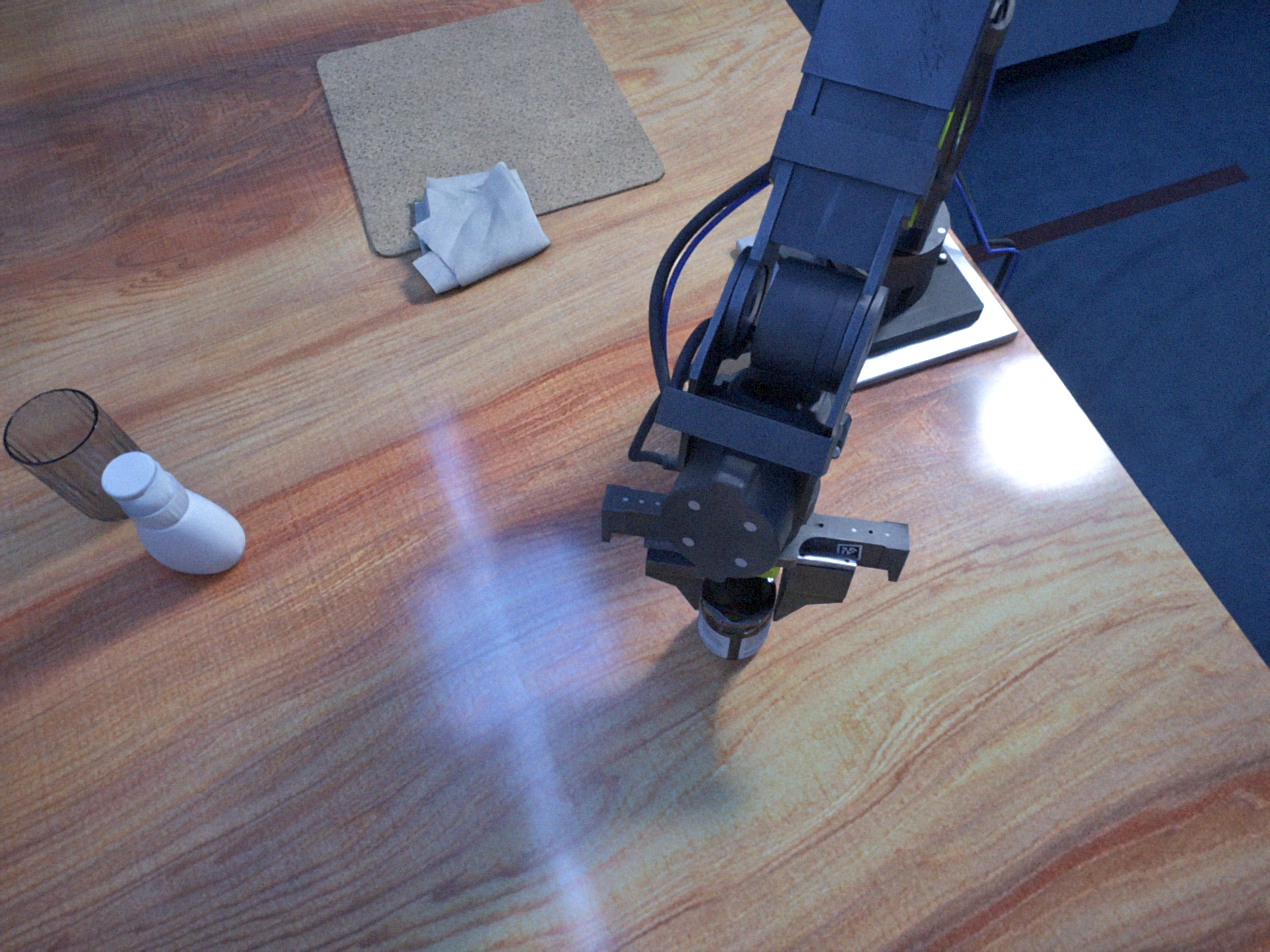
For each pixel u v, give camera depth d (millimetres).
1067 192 2003
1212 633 664
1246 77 2186
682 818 606
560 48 1006
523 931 573
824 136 407
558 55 1000
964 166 2048
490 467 743
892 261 730
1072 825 600
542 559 701
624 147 925
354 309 829
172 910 582
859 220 410
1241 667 651
